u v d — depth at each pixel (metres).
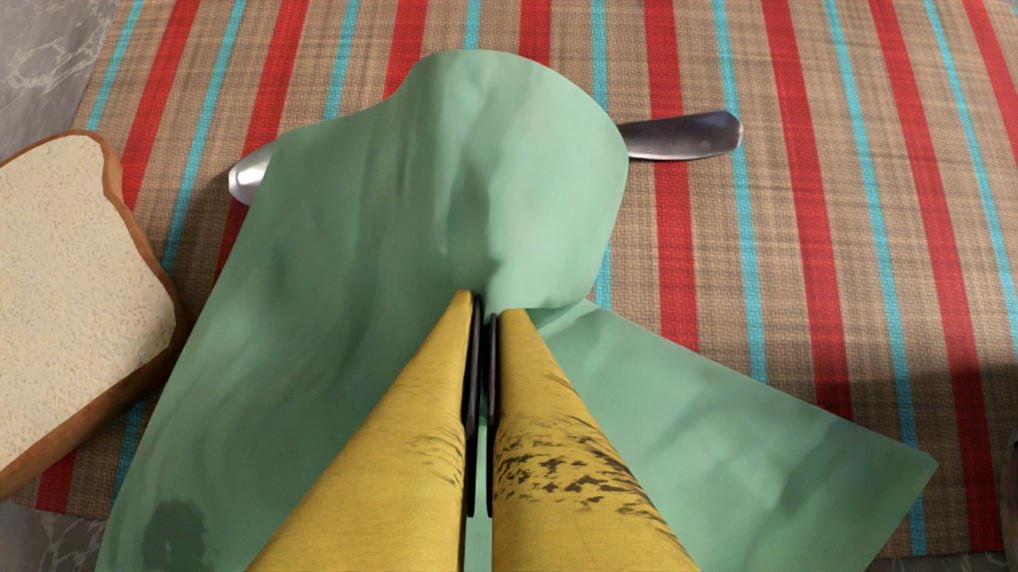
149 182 0.276
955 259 0.258
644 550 0.079
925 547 0.218
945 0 0.312
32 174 0.264
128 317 0.239
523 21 0.304
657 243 0.262
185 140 0.284
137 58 0.302
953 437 0.232
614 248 0.262
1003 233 0.262
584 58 0.296
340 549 0.079
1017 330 0.246
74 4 0.320
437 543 0.082
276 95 0.291
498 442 0.103
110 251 0.249
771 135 0.280
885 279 0.255
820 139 0.279
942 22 0.306
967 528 0.219
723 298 0.254
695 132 0.276
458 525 0.090
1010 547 0.211
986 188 0.270
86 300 0.242
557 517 0.084
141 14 0.313
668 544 0.081
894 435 0.233
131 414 0.240
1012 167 0.275
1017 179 0.272
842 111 0.285
